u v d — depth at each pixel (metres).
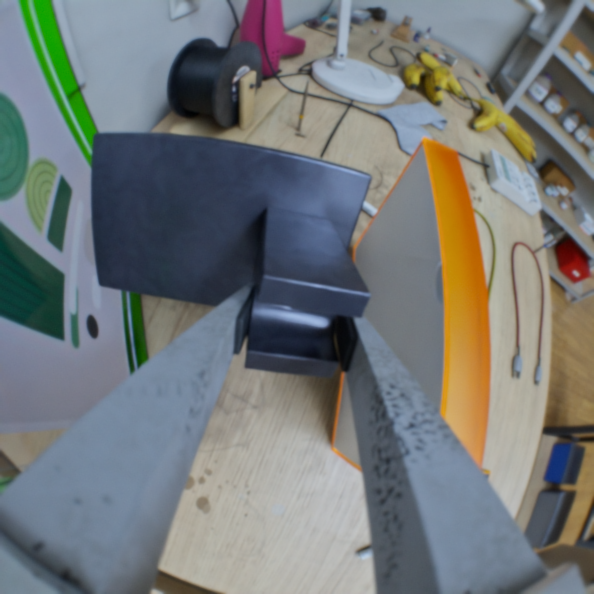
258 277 0.085
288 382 0.246
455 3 0.538
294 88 0.400
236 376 0.242
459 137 0.428
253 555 0.184
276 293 0.074
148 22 0.191
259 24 0.290
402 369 0.066
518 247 0.352
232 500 0.203
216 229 0.129
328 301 0.076
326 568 0.185
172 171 0.111
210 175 0.114
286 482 0.215
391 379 0.061
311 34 0.529
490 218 0.359
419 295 0.140
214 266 0.140
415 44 0.651
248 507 0.202
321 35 0.535
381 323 0.187
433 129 0.418
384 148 0.369
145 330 0.243
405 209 0.175
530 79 0.525
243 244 0.135
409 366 0.135
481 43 0.659
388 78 0.423
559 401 1.128
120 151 0.101
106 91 0.216
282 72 0.419
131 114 0.282
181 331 0.248
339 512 0.209
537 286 0.333
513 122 0.475
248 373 0.244
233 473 0.212
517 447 0.246
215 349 0.061
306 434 0.233
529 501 0.763
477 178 0.389
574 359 1.247
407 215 0.170
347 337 0.088
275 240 0.092
